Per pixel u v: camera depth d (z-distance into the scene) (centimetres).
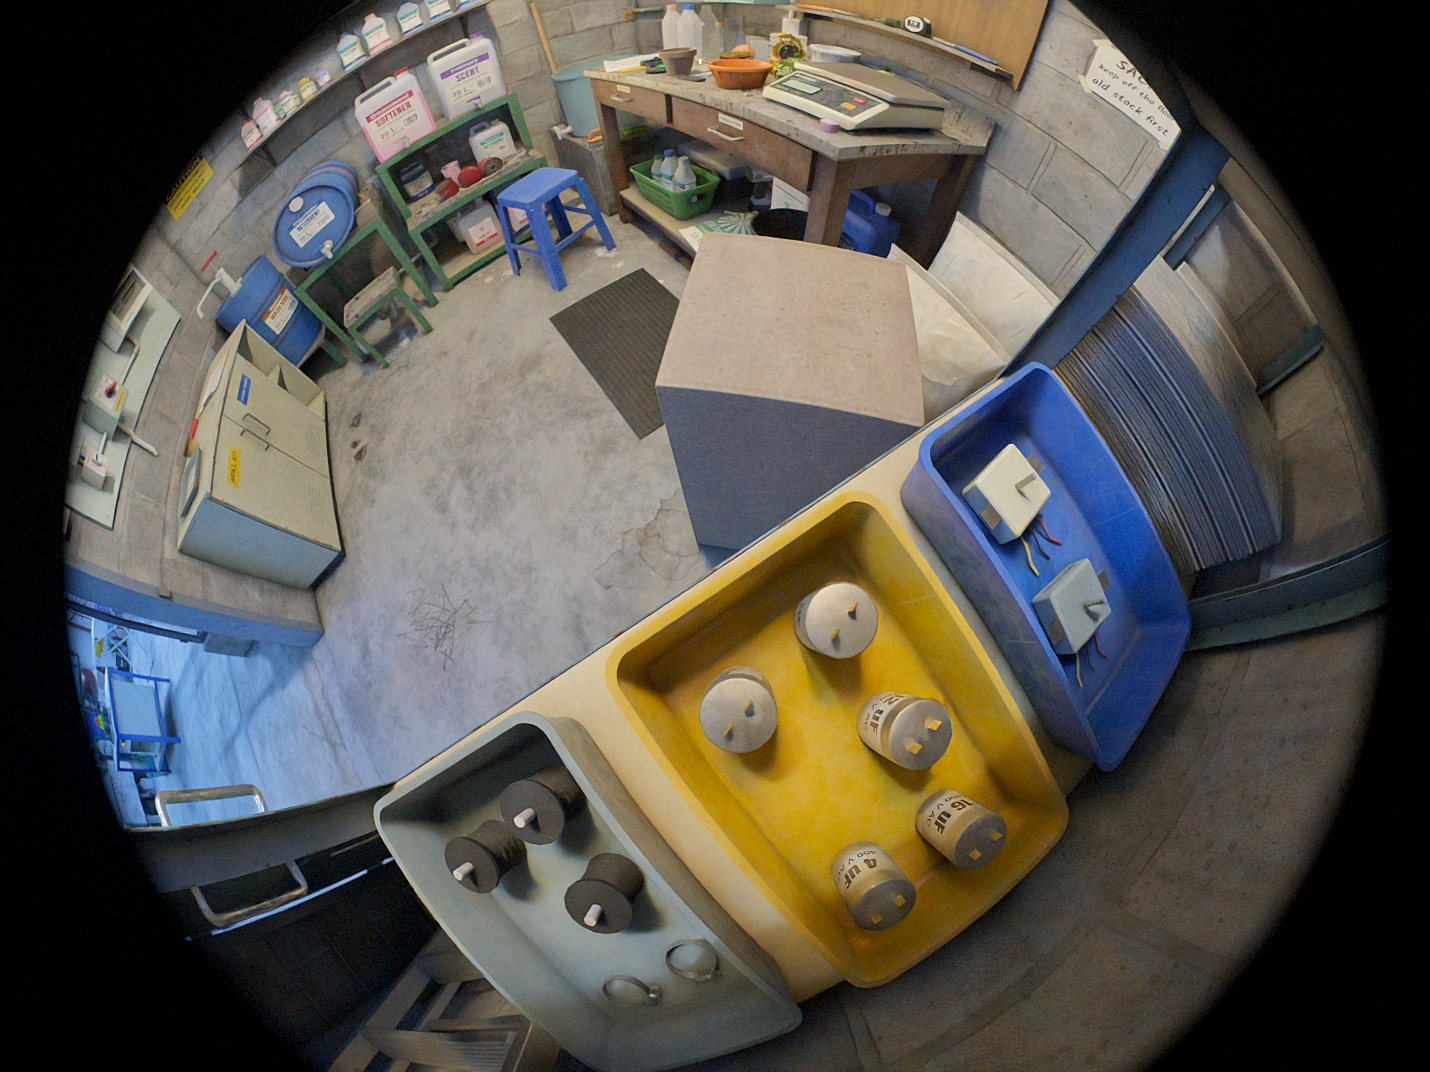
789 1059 16.6
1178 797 15.8
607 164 132.9
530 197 107.9
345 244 90.0
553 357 140.2
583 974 23.1
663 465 129.2
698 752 27.7
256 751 99.2
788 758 28.4
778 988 19.1
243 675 107.9
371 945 49.7
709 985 23.2
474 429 133.6
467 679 113.5
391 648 115.0
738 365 50.0
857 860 23.8
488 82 76.5
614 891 21.2
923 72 52.2
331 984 26.3
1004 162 60.4
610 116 101.7
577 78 91.2
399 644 115.4
